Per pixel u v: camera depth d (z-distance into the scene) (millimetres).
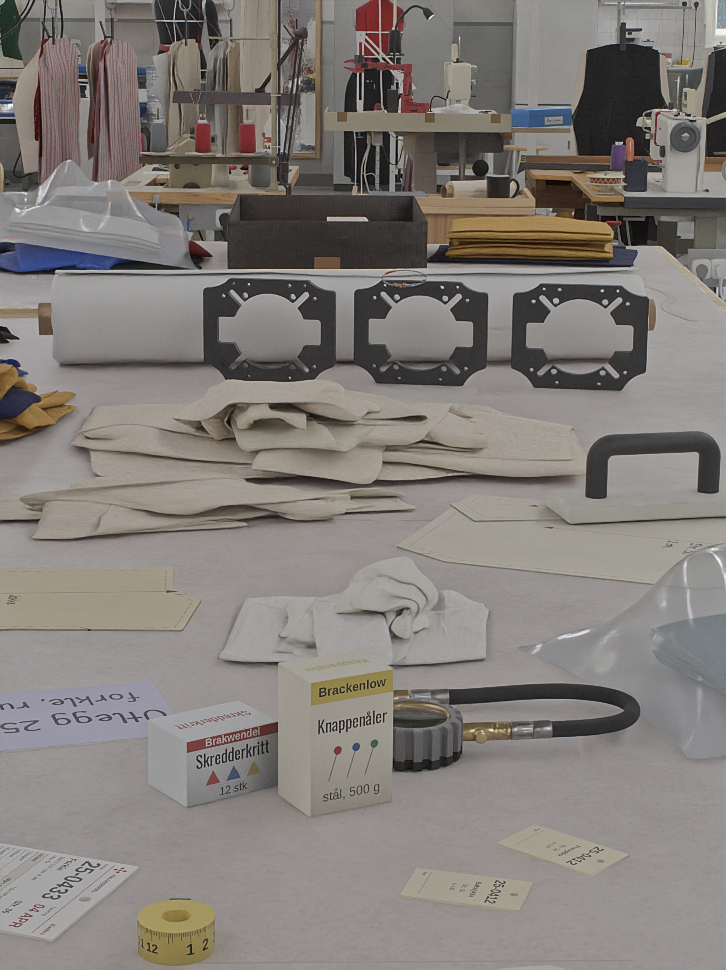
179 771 1313
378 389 2748
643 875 1217
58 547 1936
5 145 16270
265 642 1639
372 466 2203
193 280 2879
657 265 4099
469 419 2433
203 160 6953
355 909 1167
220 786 1323
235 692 1533
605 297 2729
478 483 2212
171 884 1198
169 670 1582
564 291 2735
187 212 7032
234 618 1718
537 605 1763
